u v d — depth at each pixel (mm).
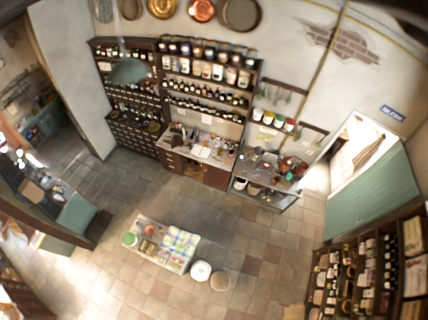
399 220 1218
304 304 1958
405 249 1021
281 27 1431
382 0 417
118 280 2246
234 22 1529
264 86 2020
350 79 1512
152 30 1880
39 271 1997
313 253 2678
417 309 530
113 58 2193
